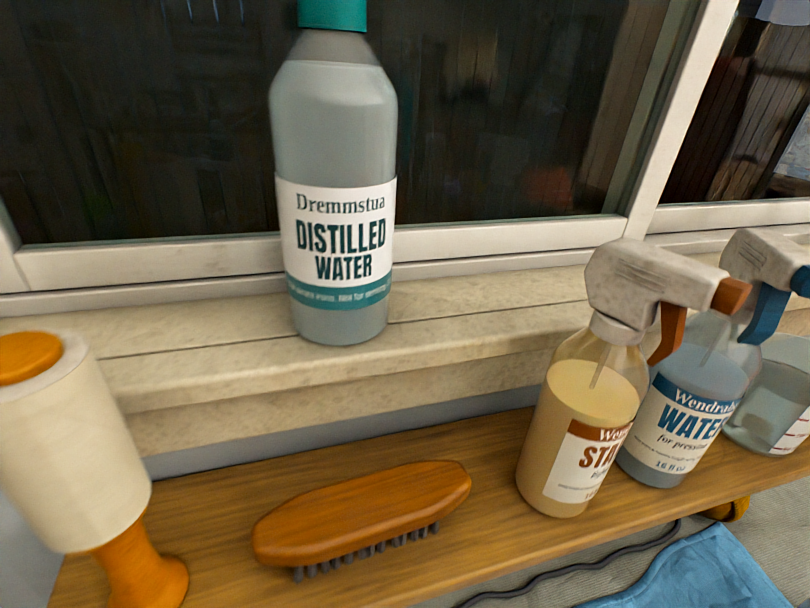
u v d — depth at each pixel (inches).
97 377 7.40
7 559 14.27
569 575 20.13
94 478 7.62
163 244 13.09
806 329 21.18
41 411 6.50
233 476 14.48
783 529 22.85
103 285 13.13
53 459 6.94
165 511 13.28
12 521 13.45
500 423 17.32
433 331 13.34
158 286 13.53
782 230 22.32
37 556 14.60
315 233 10.30
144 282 13.48
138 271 13.21
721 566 20.85
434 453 15.83
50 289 12.73
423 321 13.80
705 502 14.81
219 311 13.56
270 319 13.35
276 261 14.39
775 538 22.38
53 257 12.28
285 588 11.62
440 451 15.92
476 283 16.30
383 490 12.53
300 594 11.52
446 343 12.88
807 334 21.51
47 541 8.01
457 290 15.73
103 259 12.71
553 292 16.06
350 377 12.33
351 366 12.11
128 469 8.36
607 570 20.43
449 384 15.38
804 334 21.41
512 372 16.09
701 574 20.47
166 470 14.23
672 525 22.65
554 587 19.63
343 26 8.71
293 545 11.01
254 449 14.92
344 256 10.65
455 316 14.34
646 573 20.29
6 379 6.29
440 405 16.66
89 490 7.64
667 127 16.18
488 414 17.93
